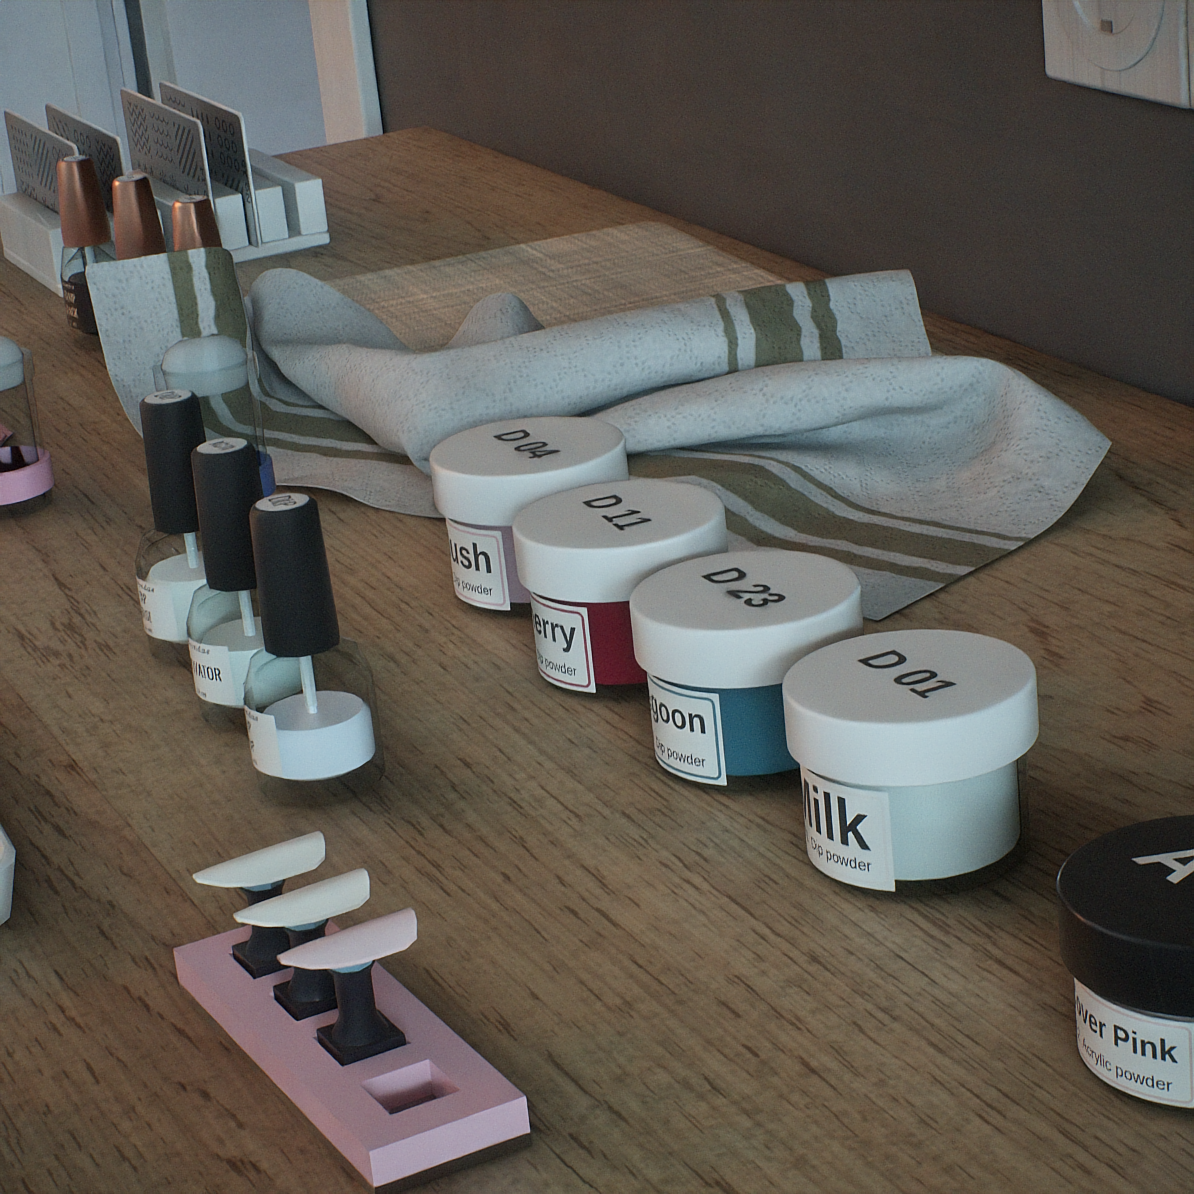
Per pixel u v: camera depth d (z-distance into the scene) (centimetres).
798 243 125.6
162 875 72.7
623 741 77.7
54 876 73.3
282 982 64.3
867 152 118.4
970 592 85.3
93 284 107.6
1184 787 71.6
